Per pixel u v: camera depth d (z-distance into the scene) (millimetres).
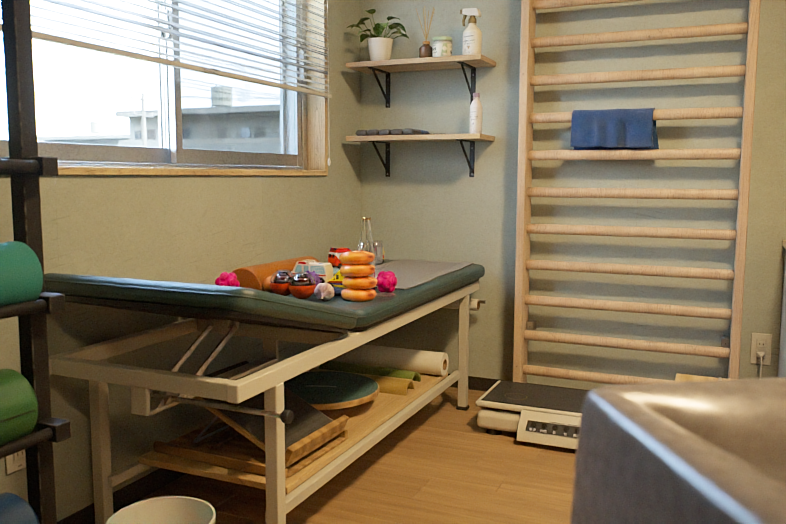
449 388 3306
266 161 2850
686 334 2903
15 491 1777
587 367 3074
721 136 2780
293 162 3032
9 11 1447
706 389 792
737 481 549
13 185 1492
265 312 1584
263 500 2161
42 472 1556
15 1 1442
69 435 1548
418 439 2666
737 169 2769
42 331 1538
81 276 1708
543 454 2526
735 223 2791
